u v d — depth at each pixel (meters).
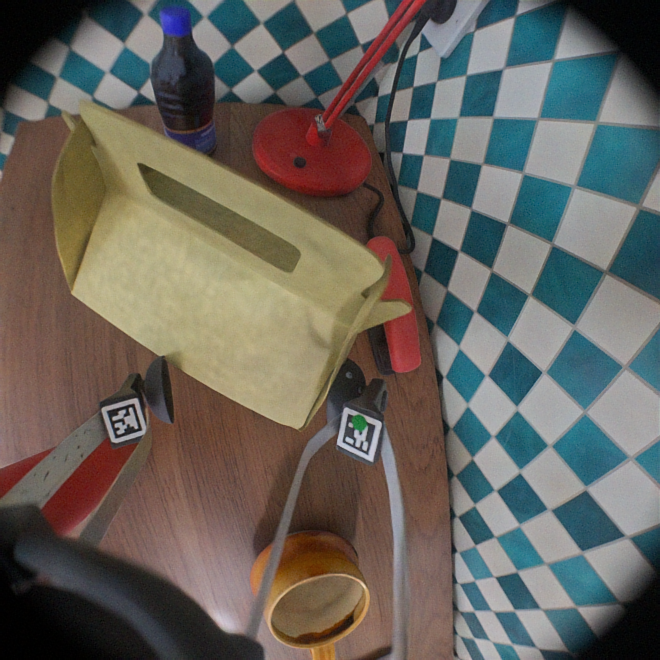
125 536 0.180
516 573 0.197
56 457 0.059
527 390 0.206
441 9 0.157
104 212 0.107
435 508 0.293
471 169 0.224
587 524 0.138
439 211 0.284
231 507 0.222
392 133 0.328
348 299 0.105
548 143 0.143
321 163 0.293
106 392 0.201
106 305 0.126
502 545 0.222
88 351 0.200
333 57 0.266
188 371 0.143
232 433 0.237
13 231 0.178
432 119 0.251
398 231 0.336
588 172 0.123
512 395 0.223
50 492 0.053
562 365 0.171
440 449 0.307
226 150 0.277
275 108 0.311
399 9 0.137
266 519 0.230
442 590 0.278
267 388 0.147
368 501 0.267
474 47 0.165
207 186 0.073
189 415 0.226
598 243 0.130
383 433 0.098
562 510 0.161
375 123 0.360
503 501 0.228
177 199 0.127
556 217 0.157
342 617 0.177
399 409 0.296
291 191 0.296
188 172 0.069
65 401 0.184
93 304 0.126
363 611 0.168
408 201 0.334
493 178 0.203
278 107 0.313
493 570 0.229
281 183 0.290
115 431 0.092
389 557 0.263
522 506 0.204
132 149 0.066
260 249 0.136
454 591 0.293
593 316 0.142
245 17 0.191
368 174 0.339
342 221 0.311
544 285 0.180
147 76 0.226
